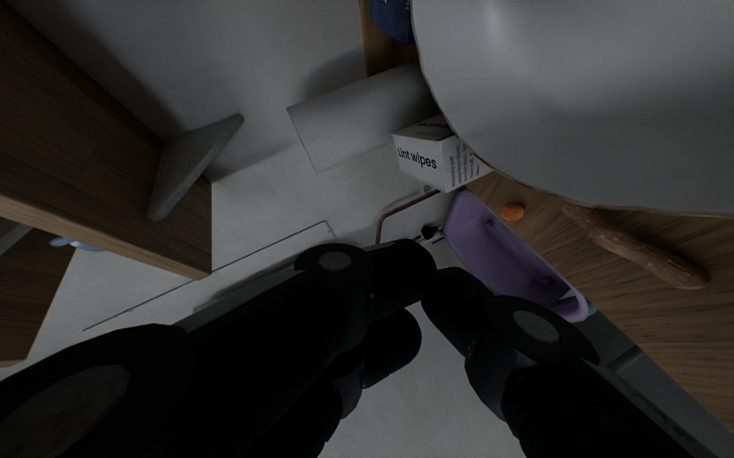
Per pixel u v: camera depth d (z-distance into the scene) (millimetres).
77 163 196
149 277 551
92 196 196
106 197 208
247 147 403
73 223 174
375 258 57
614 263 199
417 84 304
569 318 510
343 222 744
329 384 54
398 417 897
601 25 136
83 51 241
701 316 160
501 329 52
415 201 761
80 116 220
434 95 199
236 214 514
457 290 68
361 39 348
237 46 292
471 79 201
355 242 903
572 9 145
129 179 242
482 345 57
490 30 188
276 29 295
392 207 810
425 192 797
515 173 160
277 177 483
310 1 288
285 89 356
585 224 184
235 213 511
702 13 105
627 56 132
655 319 188
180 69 285
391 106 302
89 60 248
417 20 183
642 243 162
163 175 282
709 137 111
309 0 287
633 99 137
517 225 287
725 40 102
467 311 63
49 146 181
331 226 731
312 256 55
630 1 122
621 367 831
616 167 133
